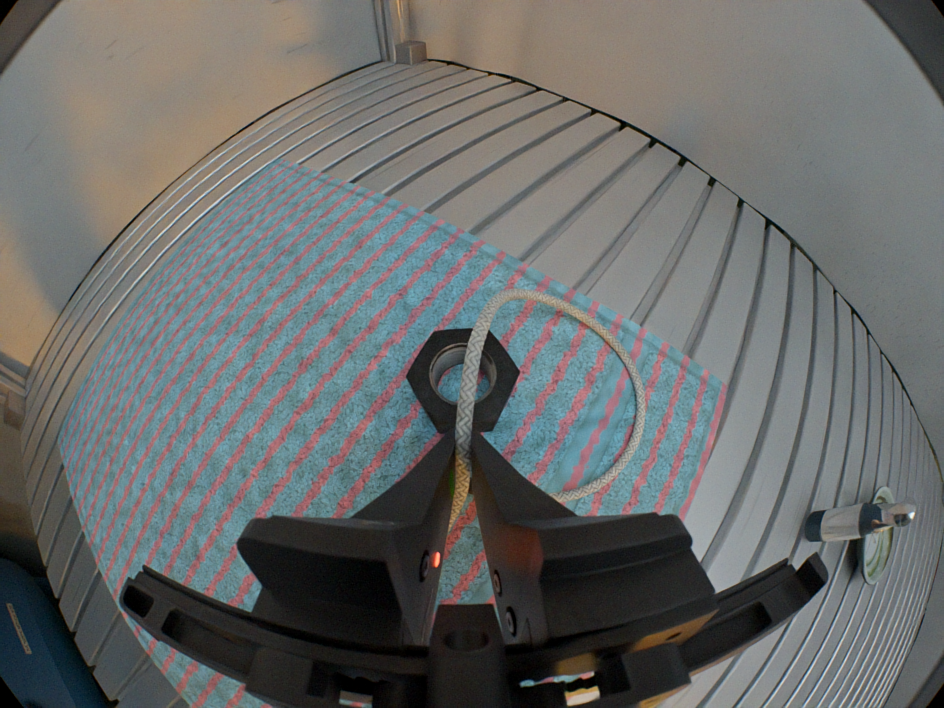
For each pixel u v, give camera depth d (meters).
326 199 0.247
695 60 0.207
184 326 0.196
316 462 0.162
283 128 0.323
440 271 0.214
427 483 0.082
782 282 0.233
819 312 0.221
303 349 0.190
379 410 0.175
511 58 0.356
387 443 0.168
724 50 0.174
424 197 0.251
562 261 0.225
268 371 0.183
